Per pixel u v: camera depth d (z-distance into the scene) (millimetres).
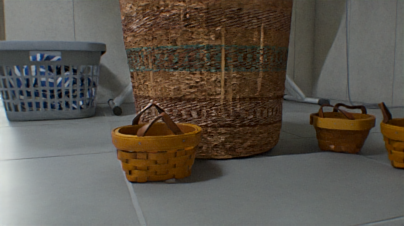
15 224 396
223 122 651
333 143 723
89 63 1216
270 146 726
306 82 2156
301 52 2120
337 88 1955
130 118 1250
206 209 437
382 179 553
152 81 670
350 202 459
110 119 1227
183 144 529
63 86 1200
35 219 410
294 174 581
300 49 2115
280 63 705
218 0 604
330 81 2008
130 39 692
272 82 689
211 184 531
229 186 521
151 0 629
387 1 1598
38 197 482
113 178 565
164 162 530
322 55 2066
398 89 1567
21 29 1642
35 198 478
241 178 559
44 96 1202
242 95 651
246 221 403
